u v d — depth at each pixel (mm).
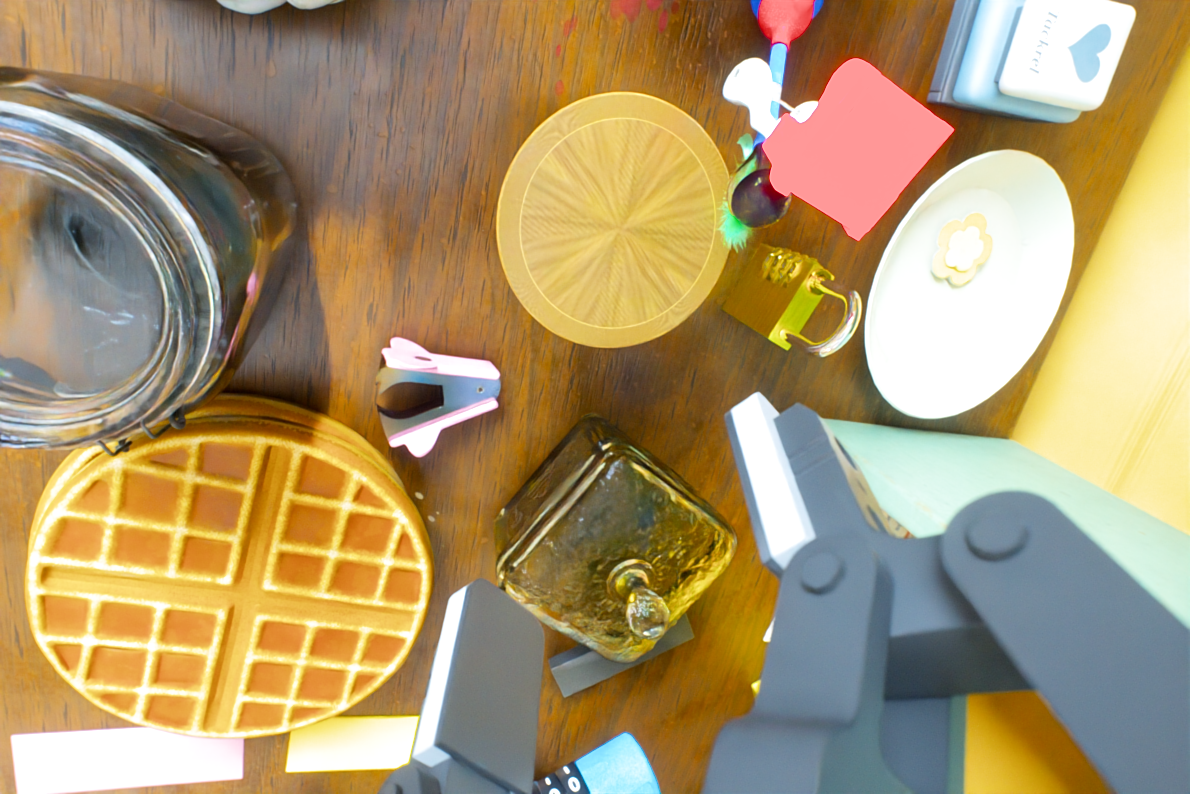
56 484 299
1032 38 305
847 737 64
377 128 297
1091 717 53
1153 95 392
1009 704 481
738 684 486
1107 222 450
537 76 306
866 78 201
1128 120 394
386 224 313
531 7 295
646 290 288
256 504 308
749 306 349
